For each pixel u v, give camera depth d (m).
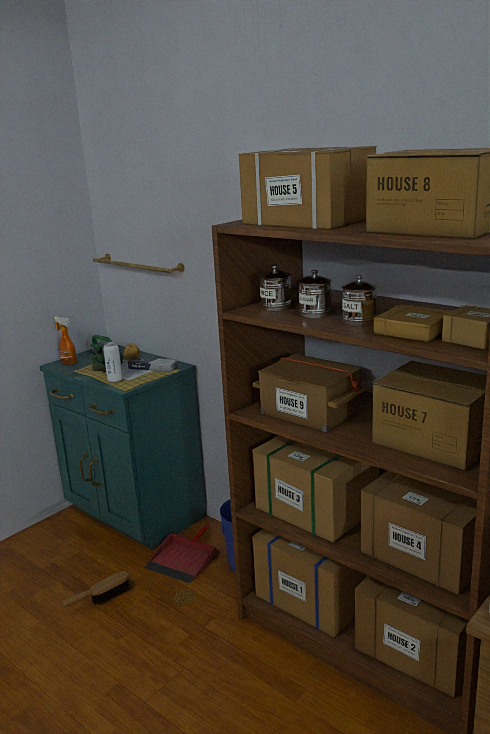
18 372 3.131
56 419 3.222
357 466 2.254
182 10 2.524
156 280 3.082
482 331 1.705
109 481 3.075
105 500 3.134
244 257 2.230
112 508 3.128
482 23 1.840
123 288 3.265
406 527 2.025
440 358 1.716
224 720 2.190
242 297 2.261
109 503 3.133
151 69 2.718
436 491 2.076
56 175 3.083
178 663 2.433
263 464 2.370
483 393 1.860
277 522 2.376
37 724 2.215
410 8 1.958
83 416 3.045
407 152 1.783
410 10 1.960
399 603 2.154
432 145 2.033
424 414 1.901
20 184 2.961
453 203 1.656
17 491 3.251
